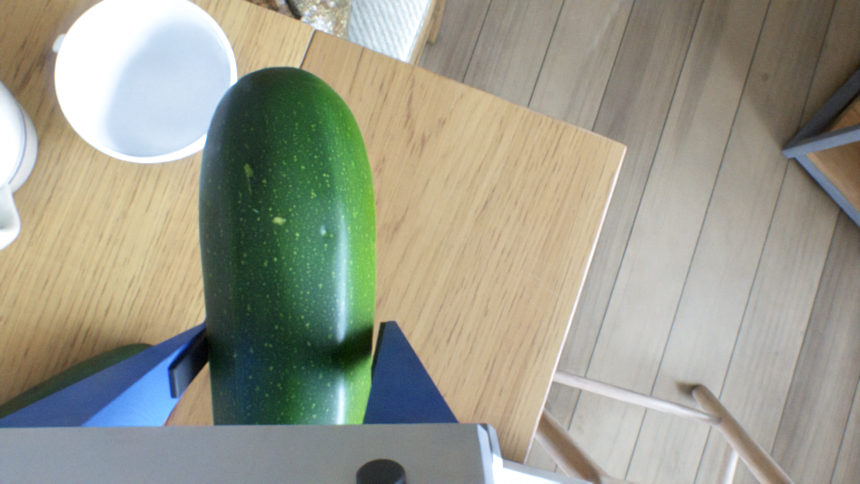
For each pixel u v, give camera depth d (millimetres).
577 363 1162
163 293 374
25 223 368
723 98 1226
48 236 369
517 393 393
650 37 1218
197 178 381
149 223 376
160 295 374
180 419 371
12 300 365
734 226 1212
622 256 1184
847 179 1173
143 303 373
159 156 319
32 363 364
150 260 375
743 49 1238
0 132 318
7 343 363
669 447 1171
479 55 1179
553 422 714
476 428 84
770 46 1244
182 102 377
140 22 345
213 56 362
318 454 78
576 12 1205
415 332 389
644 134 1204
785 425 1198
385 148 394
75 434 82
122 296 372
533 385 395
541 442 705
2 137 319
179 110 376
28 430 83
